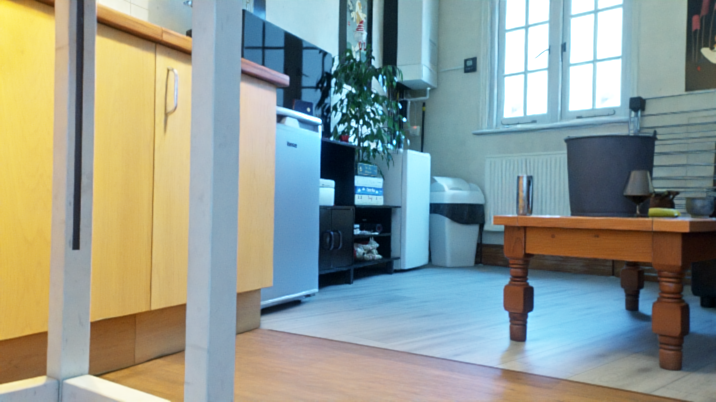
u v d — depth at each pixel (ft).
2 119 4.233
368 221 13.742
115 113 5.108
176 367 5.505
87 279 2.735
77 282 2.700
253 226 6.898
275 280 8.229
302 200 8.850
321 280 12.145
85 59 2.722
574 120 14.766
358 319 7.984
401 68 16.542
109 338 5.293
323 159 11.900
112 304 5.104
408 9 16.489
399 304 9.293
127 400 2.382
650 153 6.808
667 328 5.737
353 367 5.591
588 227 6.171
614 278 13.615
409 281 12.248
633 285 9.104
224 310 2.131
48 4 4.562
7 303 4.282
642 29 13.456
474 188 16.017
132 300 5.300
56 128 2.717
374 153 13.577
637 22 13.673
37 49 4.466
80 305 2.712
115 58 5.104
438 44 17.553
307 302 9.325
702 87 12.593
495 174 15.741
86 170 2.727
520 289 6.763
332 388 4.937
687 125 12.446
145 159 5.414
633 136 6.690
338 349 6.285
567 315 8.634
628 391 5.041
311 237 9.125
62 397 2.648
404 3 16.540
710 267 9.564
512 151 15.814
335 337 6.859
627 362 6.020
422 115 17.727
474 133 16.436
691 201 7.335
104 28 5.002
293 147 8.599
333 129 12.771
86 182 2.727
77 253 2.699
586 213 6.910
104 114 5.006
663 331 5.760
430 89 17.720
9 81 4.276
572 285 12.150
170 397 4.654
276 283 8.251
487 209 15.886
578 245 6.351
